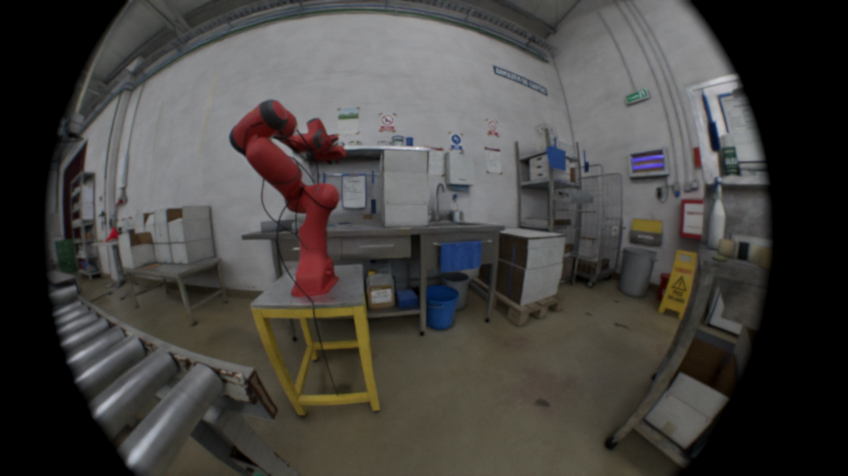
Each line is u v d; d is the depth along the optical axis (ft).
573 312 3.842
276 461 0.442
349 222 5.219
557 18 4.333
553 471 0.659
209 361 0.375
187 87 3.221
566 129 6.731
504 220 6.442
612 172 5.072
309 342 2.799
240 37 3.442
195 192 4.154
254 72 4.031
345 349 3.353
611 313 3.193
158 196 3.600
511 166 6.265
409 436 1.553
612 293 4.156
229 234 4.676
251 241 4.885
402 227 3.767
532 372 2.350
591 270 4.910
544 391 1.877
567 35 4.580
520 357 2.801
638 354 1.584
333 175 5.172
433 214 5.781
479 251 3.732
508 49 5.688
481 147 5.954
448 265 3.630
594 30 3.084
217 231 4.551
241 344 2.795
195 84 3.335
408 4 4.619
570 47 4.826
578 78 5.289
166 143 3.397
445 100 5.521
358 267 2.842
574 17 3.556
